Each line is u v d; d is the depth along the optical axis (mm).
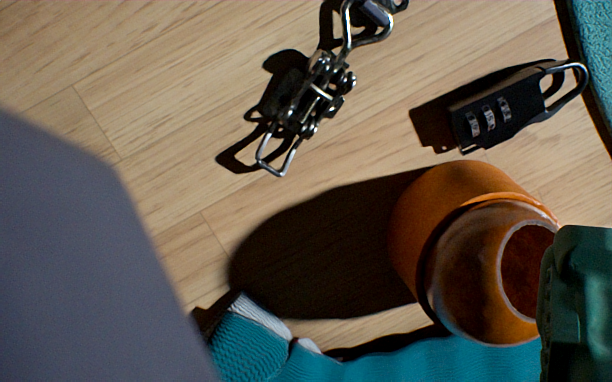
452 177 358
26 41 316
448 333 415
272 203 366
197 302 378
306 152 359
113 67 327
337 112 353
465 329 326
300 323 394
